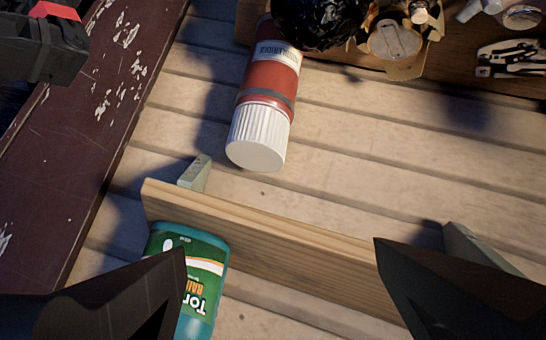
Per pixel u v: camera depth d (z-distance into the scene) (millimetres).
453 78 613
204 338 364
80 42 406
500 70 565
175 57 701
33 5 432
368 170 548
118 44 685
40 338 64
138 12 734
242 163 517
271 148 473
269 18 611
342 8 419
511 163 546
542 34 524
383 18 530
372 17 548
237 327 444
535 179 534
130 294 93
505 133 577
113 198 541
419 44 519
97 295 89
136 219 524
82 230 491
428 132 578
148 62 654
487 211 509
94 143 563
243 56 689
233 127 509
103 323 81
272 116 498
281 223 374
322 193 538
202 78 673
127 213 529
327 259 372
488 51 556
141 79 632
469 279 81
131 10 739
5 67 378
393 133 582
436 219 508
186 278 128
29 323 64
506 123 585
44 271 461
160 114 623
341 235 365
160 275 110
